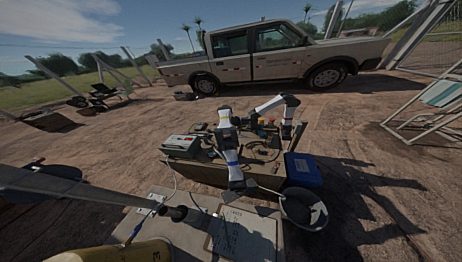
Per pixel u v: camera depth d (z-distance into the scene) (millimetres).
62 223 1052
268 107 703
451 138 1276
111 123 2804
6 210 1227
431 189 928
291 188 865
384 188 974
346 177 1086
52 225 1048
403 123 1592
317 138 1552
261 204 986
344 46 2121
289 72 2662
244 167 721
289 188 857
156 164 1515
